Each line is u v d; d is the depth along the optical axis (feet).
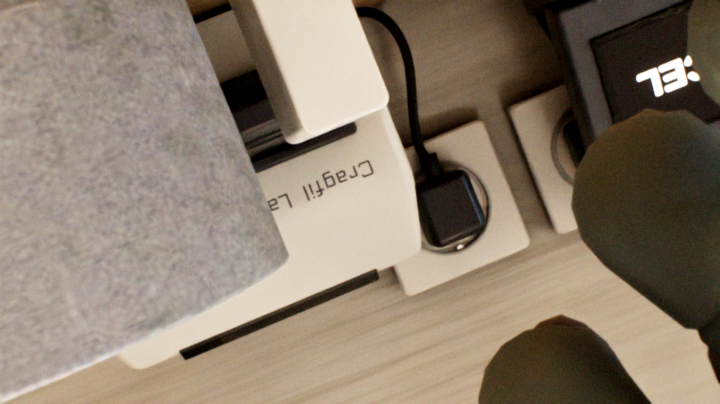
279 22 0.764
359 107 0.778
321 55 0.771
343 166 1.300
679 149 0.288
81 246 0.610
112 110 0.632
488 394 0.324
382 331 2.021
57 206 0.607
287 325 2.022
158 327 0.626
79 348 0.607
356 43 0.778
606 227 0.296
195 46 0.726
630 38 1.613
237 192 0.703
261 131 1.087
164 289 0.631
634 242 0.291
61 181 0.609
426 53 1.973
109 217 0.619
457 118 1.983
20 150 0.602
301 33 0.768
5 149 0.599
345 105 0.775
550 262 2.004
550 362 0.313
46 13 0.617
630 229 0.290
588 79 1.639
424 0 1.964
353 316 2.019
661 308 0.305
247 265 0.684
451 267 1.953
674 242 0.285
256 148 1.290
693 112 1.673
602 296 2.009
